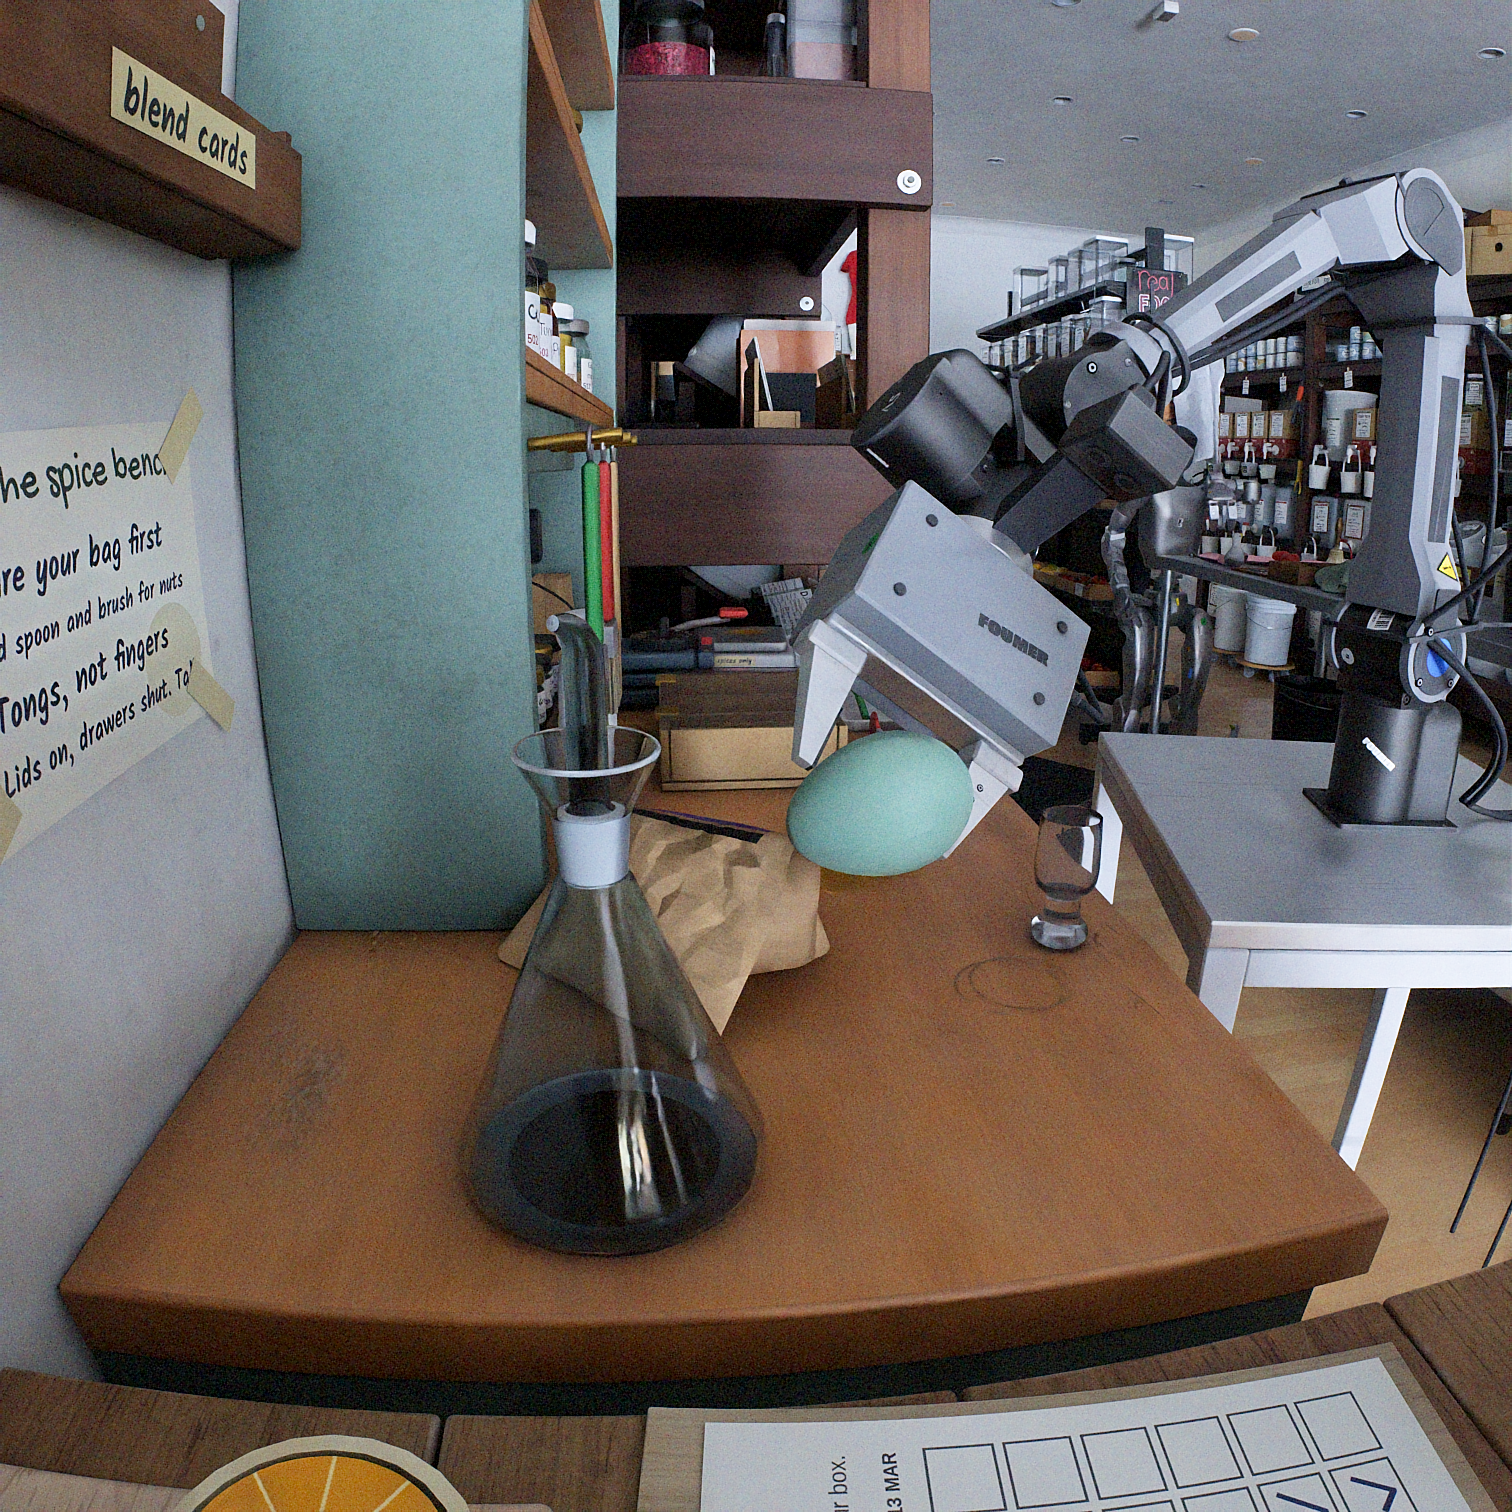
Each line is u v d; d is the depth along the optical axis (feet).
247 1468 0.570
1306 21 10.679
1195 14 11.069
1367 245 1.600
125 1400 0.749
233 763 1.542
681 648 3.372
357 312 1.467
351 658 1.626
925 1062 1.407
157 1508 0.610
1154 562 10.184
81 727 1.071
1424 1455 0.683
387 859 1.734
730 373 7.901
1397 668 1.904
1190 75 13.219
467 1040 1.441
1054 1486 0.716
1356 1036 6.288
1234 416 19.970
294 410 1.500
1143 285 11.702
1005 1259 1.017
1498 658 5.167
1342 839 1.954
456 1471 0.738
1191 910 1.728
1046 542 16.374
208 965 1.407
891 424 1.501
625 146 3.789
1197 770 2.429
